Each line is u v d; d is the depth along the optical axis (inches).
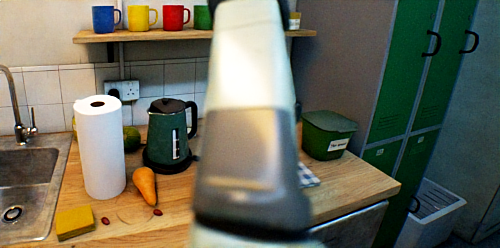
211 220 5.65
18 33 33.93
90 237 19.90
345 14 32.96
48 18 34.43
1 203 30.37
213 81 8.49
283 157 5.78
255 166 5.98
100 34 30.16
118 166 24.58
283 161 5.72
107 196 24.41
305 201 5.42
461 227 46.42
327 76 36.88
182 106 29.34
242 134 6.72
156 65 39.48
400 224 40.73
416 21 27.73
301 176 26.19
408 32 27.80
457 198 44.94
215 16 10.71
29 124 37.10
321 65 38.02
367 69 30.05
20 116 36.48
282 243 4.90
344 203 22.51
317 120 29.79
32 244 18.85
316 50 38.94
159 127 28.35
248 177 5.90
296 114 18.44
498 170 40.94
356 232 24.46
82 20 35.60
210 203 5.82
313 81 39.89
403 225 41.23
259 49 8.20
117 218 22.10
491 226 44.98
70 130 38.86
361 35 30.68
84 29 35.97
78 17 35.37
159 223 21.56
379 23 28.08
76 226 19.90
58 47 35.72
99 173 23.53
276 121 6.42
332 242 23.66
